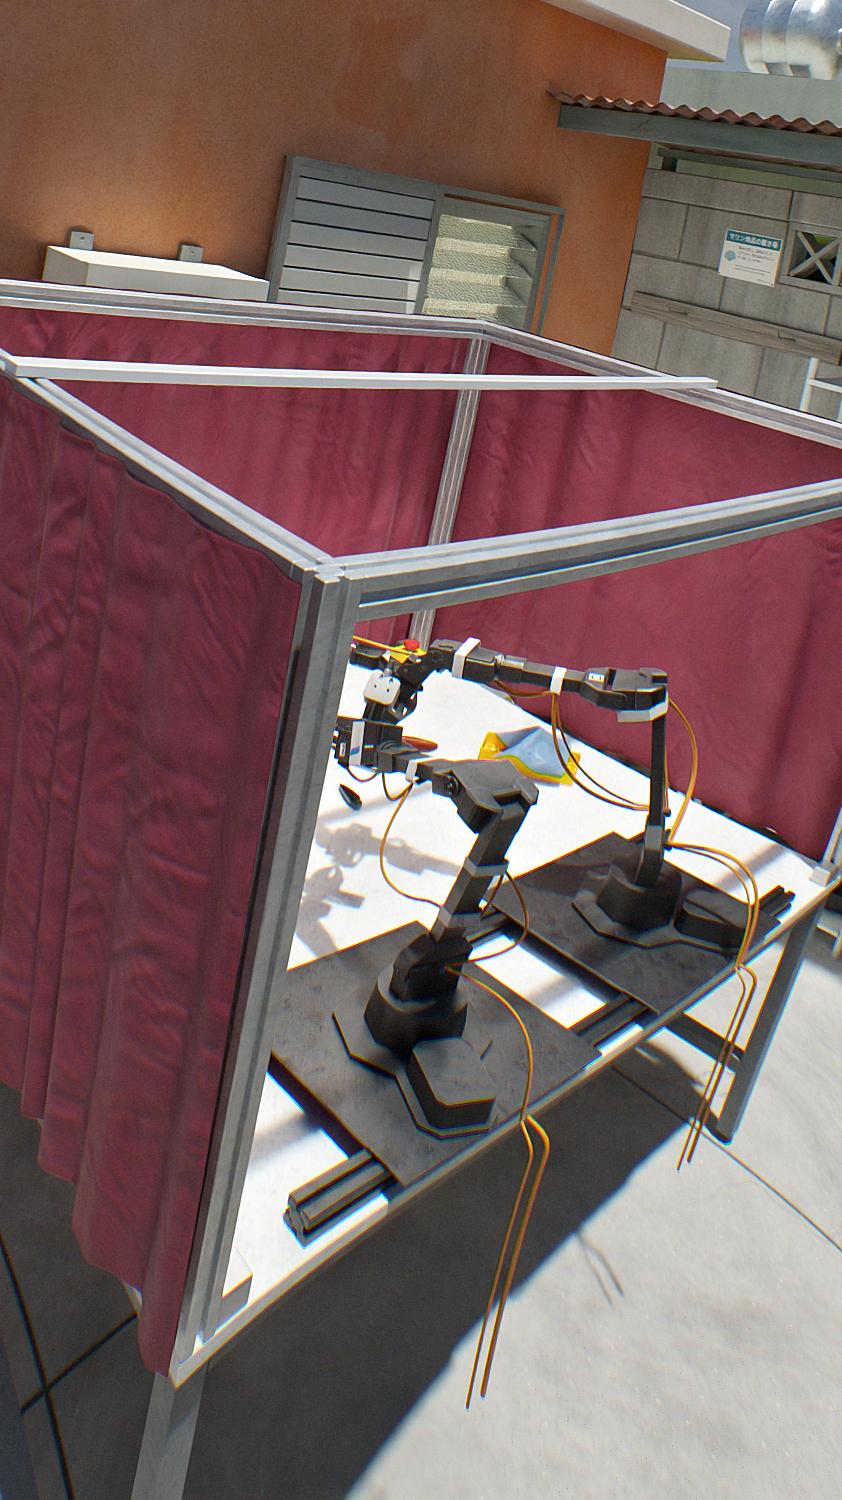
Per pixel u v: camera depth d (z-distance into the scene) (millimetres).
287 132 2860
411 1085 1132
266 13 2765
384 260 3095
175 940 847
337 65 2939
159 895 856
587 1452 1290
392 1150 1028
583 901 1616
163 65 2589
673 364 3742
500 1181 1688
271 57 2794
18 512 1123
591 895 1637
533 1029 1282
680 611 2261
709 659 2171
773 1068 2072
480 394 2701
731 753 2099
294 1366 1321
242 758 807
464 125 3286
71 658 1004
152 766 875
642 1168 1755
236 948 785
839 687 1958
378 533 2603
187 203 2687
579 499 2470
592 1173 1731
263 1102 1115
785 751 2023
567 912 1591
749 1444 1335
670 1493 1270
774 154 2985
